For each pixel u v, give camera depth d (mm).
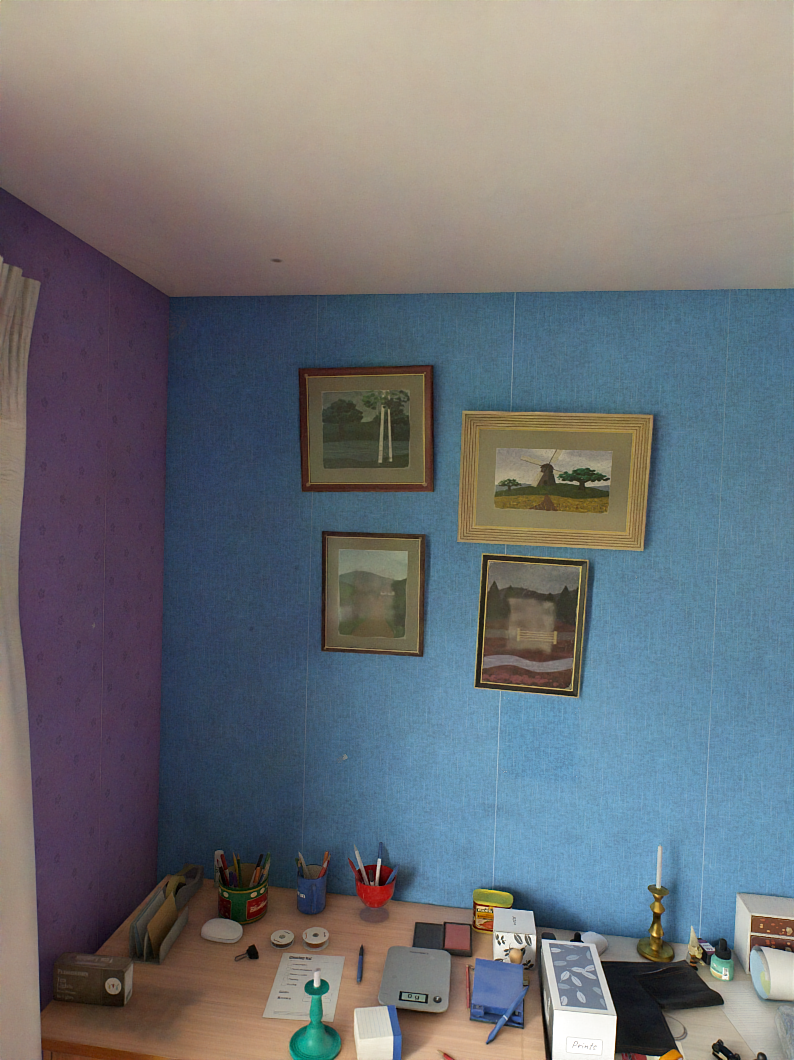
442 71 907
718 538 1750
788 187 1192
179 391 1951
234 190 1272
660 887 1728
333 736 1912
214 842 1972
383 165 1161
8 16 830
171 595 1971
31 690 1428
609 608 1794
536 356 1804
